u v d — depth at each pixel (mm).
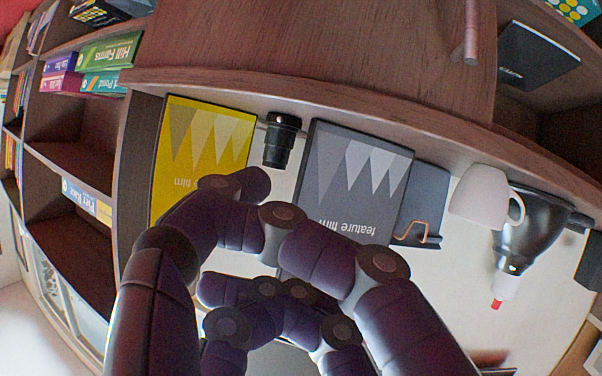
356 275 75
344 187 264
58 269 440
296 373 594
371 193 275
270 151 277
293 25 186
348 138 253
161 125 251
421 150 265
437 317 60
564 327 486
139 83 207
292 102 188
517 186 221
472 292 558
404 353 51
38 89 447
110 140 687
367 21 174
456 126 162
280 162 280
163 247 59
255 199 114
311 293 116
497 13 218
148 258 53
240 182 107
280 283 117
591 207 139
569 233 471
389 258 80
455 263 560
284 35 188
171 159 271
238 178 108
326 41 183
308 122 301
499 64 331
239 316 93
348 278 76
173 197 284
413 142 226
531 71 288
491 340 556
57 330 1219
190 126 276
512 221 186
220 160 317
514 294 428
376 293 68
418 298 65
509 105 461
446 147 190
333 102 177
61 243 550
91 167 466
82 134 725
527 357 529
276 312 101
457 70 166
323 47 184
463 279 560
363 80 182
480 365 570
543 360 512
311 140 243
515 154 153
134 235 386
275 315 99
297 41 187
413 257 580
